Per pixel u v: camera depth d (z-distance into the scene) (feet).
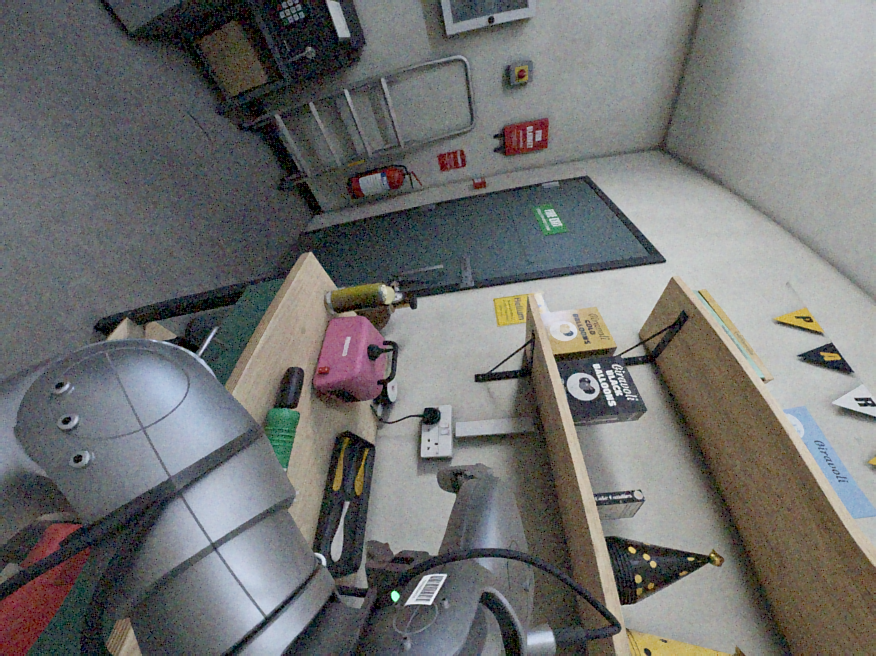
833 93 2.241
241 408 0.368
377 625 0.289
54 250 2.067
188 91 3.514
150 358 0.320
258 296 1.805
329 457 1.825
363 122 5.147
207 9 2.862
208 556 0.235
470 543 0.418
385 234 5.144
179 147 3.411
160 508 0.221
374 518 2.119
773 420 1.292
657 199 4.187
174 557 0.215
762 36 2.750
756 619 1.247
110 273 2.560
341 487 1.879
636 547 1.313
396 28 3.982
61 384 0.236
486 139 5.436
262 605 0.233
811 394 1.927
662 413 2.167
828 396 1.875
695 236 3.450
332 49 3.506
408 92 4.756
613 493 1.403
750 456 1.454
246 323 1.627
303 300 1.795
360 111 4.987
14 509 0.203
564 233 4.009
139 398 0.279
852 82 2.084
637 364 2.496
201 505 0.253
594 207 4.316
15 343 1.764
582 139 5.382
